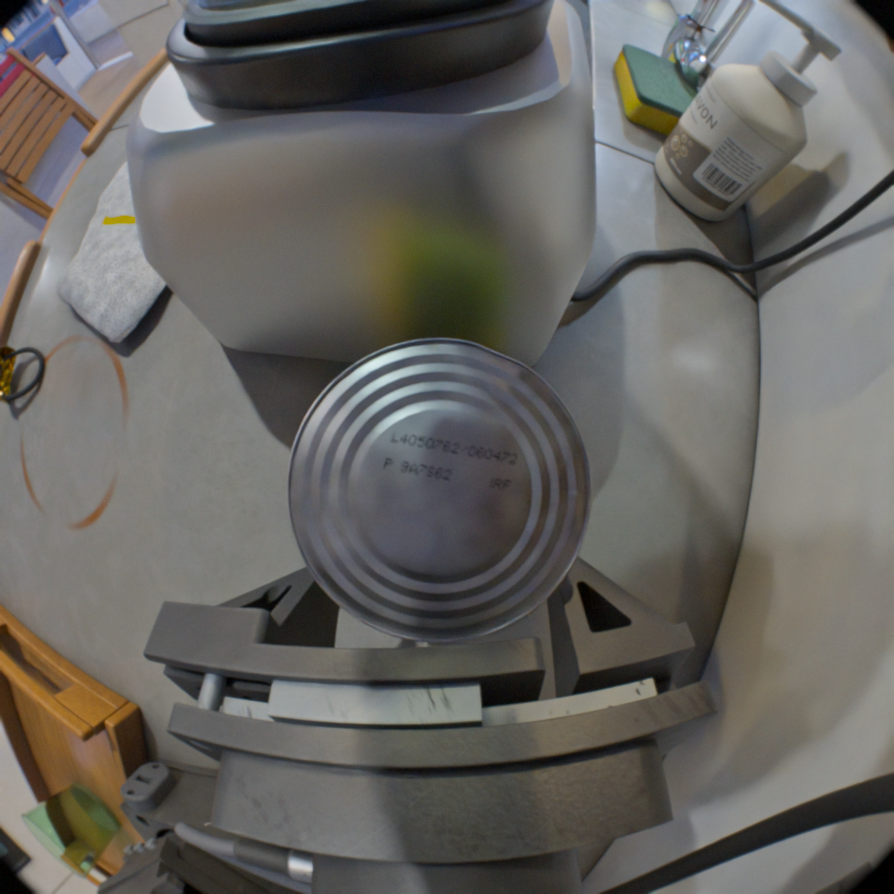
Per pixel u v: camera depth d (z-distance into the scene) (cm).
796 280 17.2
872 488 10.9
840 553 12.1
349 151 7.5
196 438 20.0
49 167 73.2
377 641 19.6
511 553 10.2
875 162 7.8
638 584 20.2
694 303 21.5
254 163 7.6
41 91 41.6
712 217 21.2
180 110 6.7
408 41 5.3
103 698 17.0
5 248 70.0
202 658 7.0
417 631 10.0
